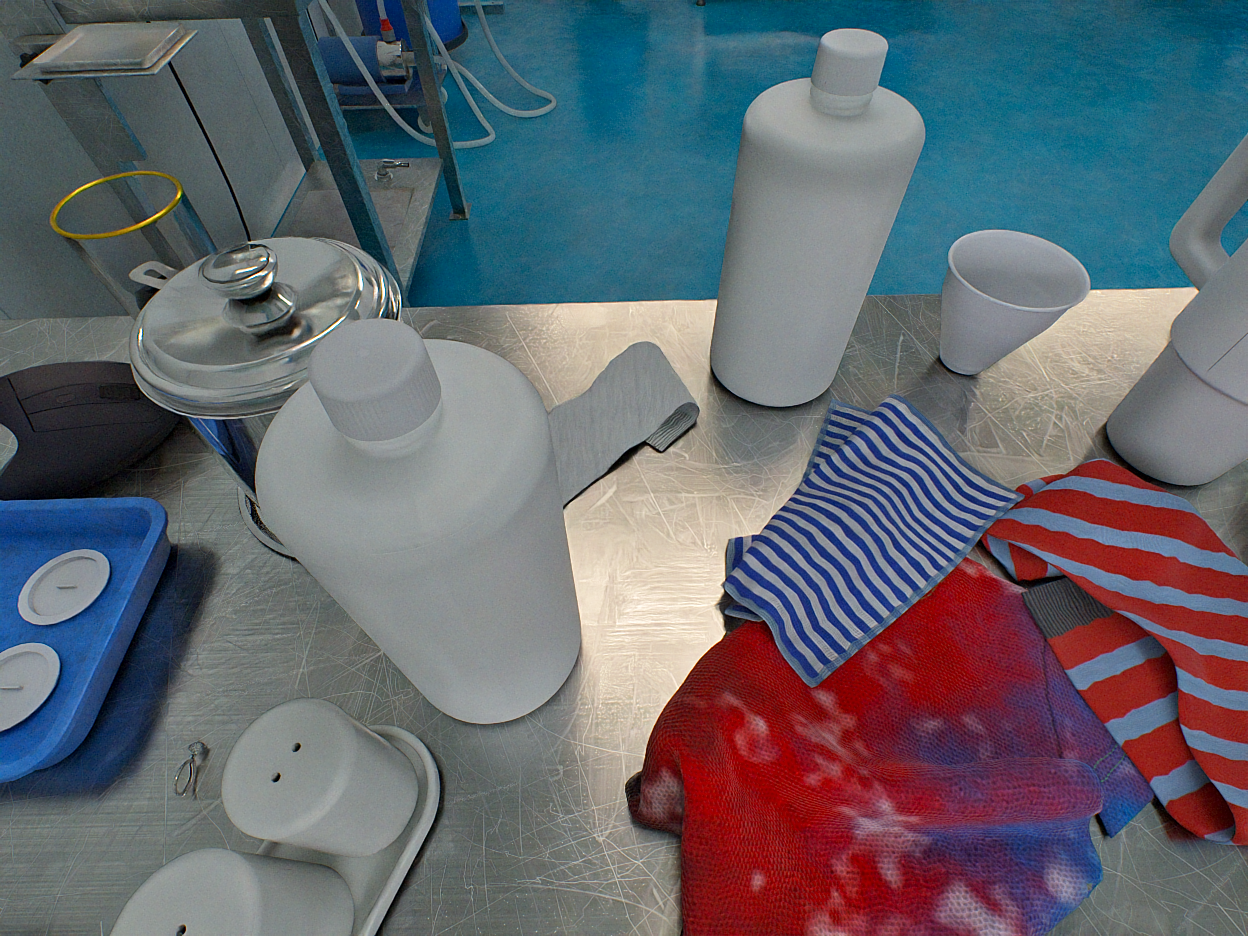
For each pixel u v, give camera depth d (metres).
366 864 0.258
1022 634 0.315
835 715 0.290
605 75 2.509
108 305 1.298
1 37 1.078
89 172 1.258
